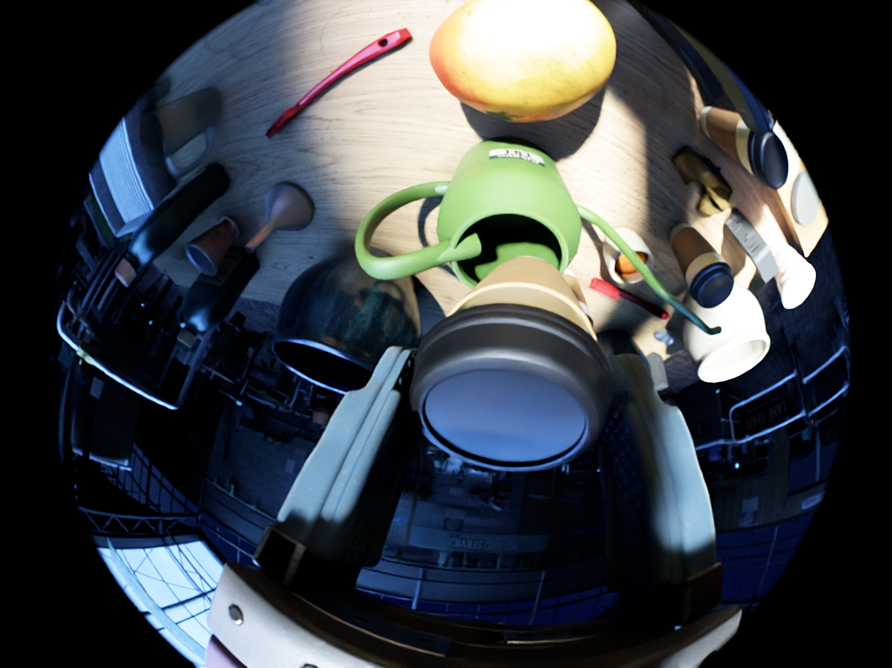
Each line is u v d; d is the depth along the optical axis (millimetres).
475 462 82
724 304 175
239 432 4181
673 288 272
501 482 3167
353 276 267
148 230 109
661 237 213
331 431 56
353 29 61
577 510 4560
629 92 84
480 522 4283
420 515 4209
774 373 1212
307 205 263
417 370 64
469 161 157
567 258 145
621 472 51
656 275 267
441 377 58
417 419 74
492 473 2521
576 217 137
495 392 59
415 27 69
